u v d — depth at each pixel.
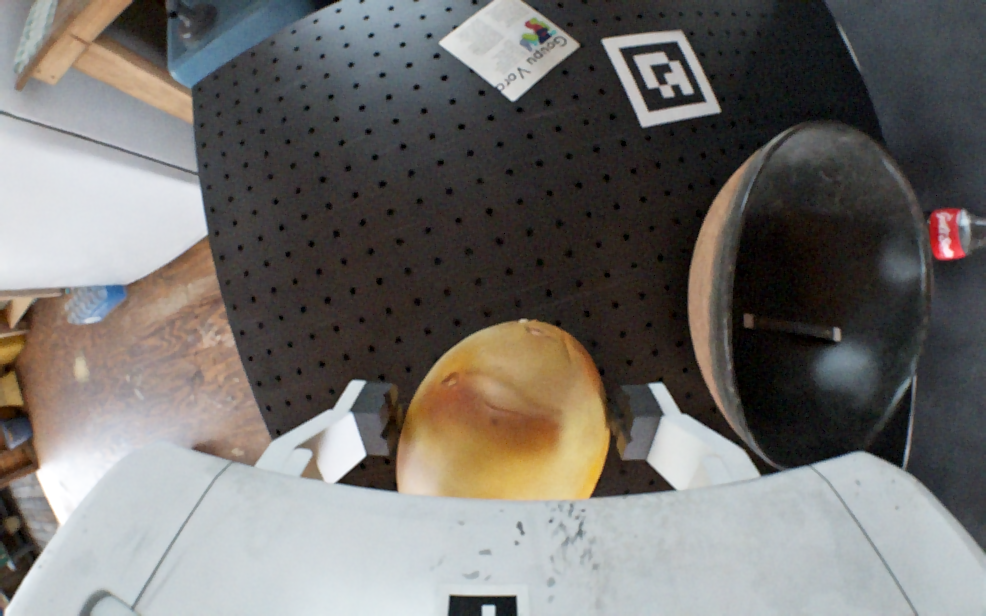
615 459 0.273
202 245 1.126
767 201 0.229
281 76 0.252
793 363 0.241
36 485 1.388
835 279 0.224
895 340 0.170
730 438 0.269
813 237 0.229
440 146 0.255
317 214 0.263
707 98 0.242
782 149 0.174
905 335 0.162
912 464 0.252
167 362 1.178
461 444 0.084
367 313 0.269
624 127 0.249
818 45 0.225
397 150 0.257
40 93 0.286
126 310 1.168
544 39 0.243
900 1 0.124
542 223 0.258
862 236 0.192
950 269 0.184
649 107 0.246
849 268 0.211
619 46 0.241
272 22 0.393
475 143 0.254
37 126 0.295
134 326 1.173
